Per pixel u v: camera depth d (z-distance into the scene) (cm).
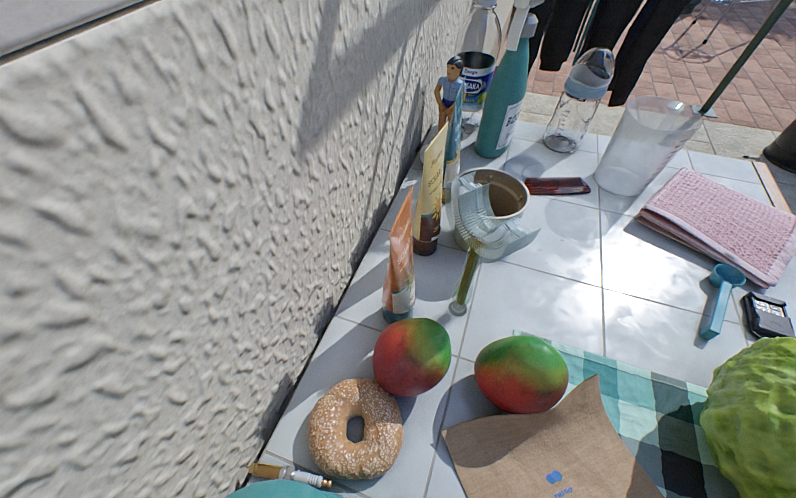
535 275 44.1
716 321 38.1
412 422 33.3
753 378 26.7
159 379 18.8
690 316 40.4
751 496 25.5
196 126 16.7
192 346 20.6
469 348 38.0
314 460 30.0
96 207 13.3
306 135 26.4
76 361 14.2
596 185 55.2
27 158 11.0
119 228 14.4
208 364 22.5
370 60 33.9
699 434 32.4
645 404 34.1
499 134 55.9
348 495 29.6
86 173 12.7
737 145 212.8
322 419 30.8
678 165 58.4
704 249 45.3
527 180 55.3
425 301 41.7
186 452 22.8
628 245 47.2
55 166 11.7
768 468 24.0
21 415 12.8
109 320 15.1
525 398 28.9
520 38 47.2
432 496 29.6
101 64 12.2
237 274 22.9
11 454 12.8
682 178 52.1
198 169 17.5
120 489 18.3
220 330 22.8
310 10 22.7
